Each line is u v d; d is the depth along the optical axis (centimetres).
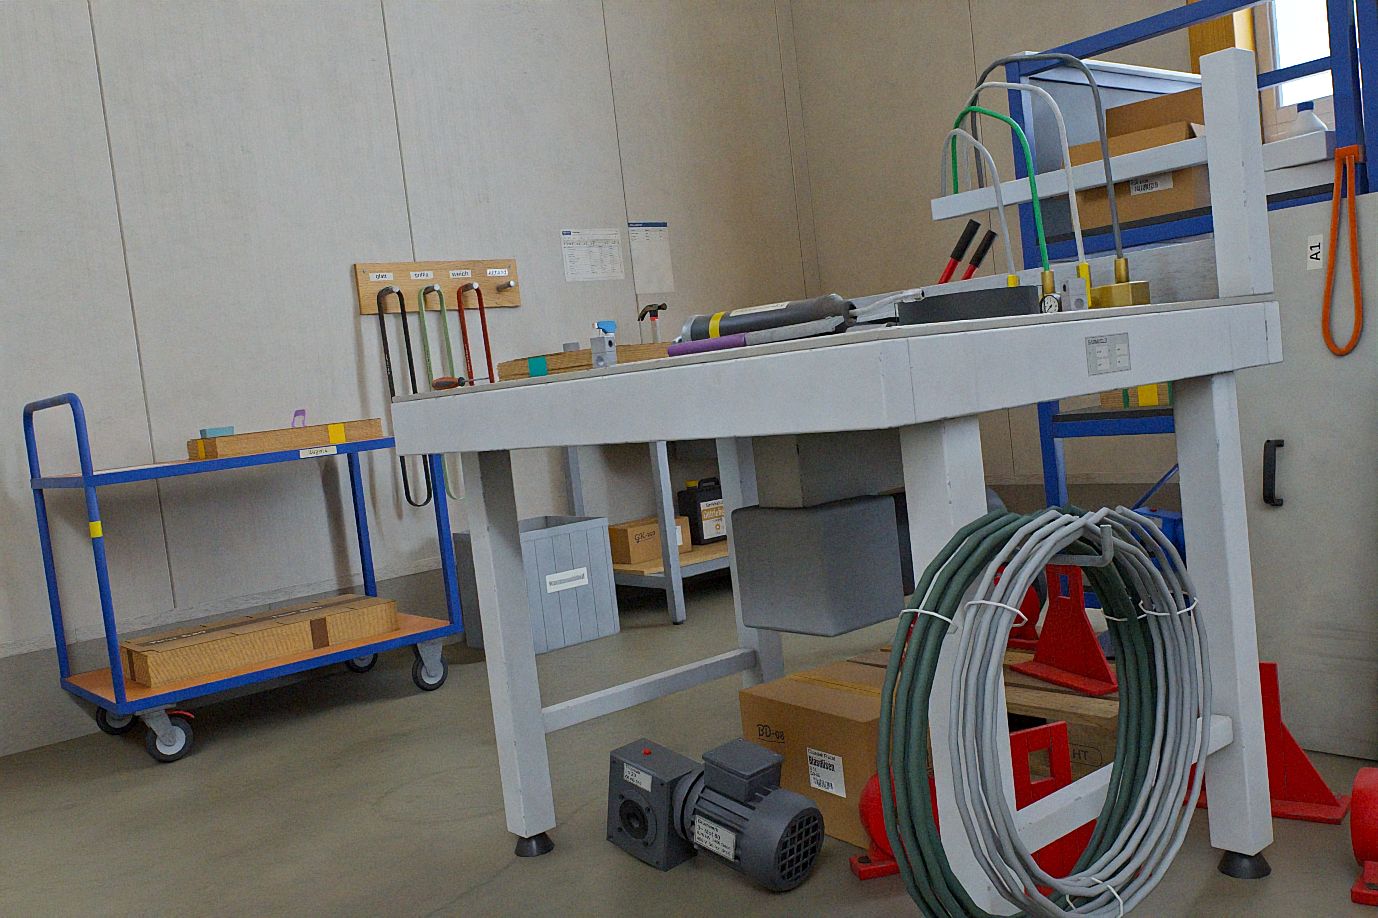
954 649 148.7
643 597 512.1
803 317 165.5
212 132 406.7
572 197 496.9
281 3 422.3
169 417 396.2
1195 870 197.8
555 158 492.1
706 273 541.0
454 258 462.5
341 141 435.1
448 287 458.3
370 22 442.9
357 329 437.5
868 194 556.1
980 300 165.0
